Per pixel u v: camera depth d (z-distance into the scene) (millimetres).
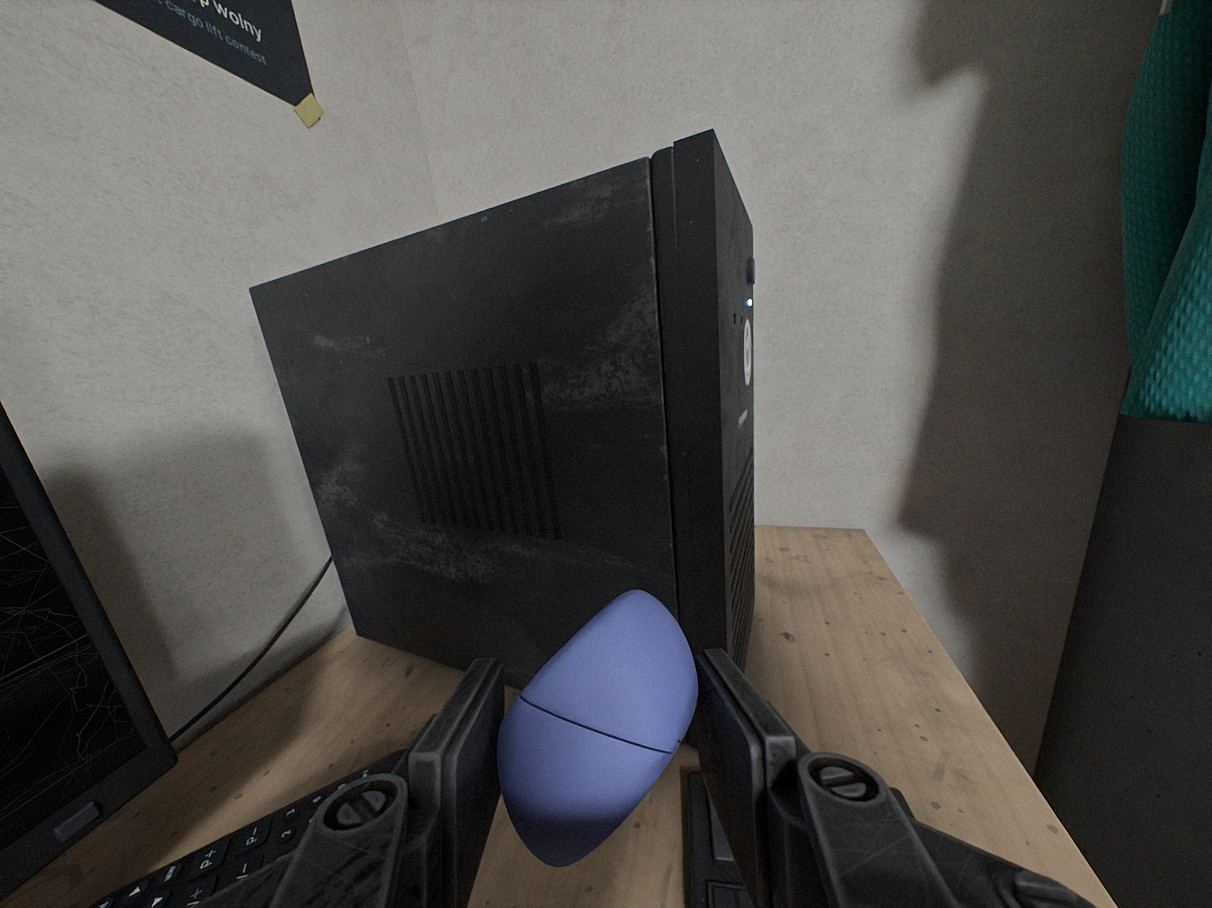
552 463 260
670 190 186
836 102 467
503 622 326
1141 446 440
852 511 588
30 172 277
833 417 561
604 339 221
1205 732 384
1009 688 589
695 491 222
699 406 208
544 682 82
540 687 82
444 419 289
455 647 365
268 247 417
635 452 232
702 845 217
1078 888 197
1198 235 264
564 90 550
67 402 290
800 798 62
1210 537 377
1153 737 432
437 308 264
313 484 389
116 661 188
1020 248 453
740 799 73
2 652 158
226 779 300
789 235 517
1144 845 444
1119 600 469
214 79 375
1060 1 395
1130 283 352
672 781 266
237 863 226
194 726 355
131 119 323
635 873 221
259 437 406
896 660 342
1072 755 539
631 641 85
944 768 256
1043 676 570
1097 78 401
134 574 321
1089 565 508
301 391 355
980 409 506
